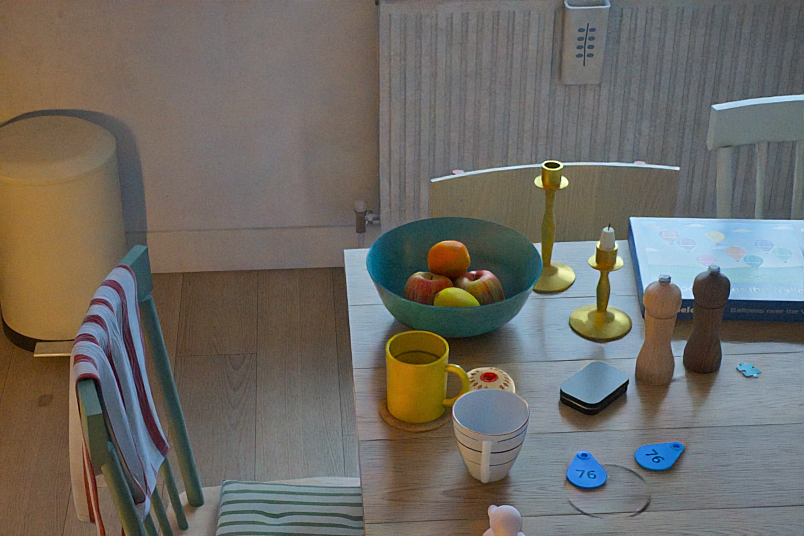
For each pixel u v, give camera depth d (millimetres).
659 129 3493
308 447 3160
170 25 3413
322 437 3188
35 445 3163
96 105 3502
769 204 3626
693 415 2023
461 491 1889
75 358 1912
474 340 2168
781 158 3560
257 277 3718
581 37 3310
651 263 2278
